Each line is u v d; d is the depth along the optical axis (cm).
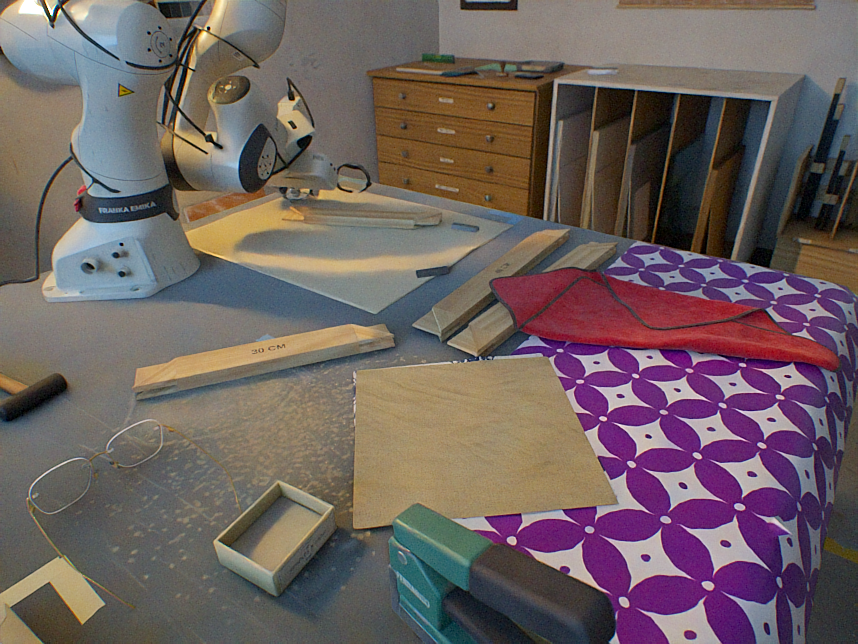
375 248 99.3
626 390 64.1
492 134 278.9
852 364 73.9
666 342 69.8
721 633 40.2
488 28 328.0
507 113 269.6
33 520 50.6
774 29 250.6
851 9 233.1
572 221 299.1
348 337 71.8
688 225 306.7
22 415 63.0
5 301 86.0
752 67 261.0
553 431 58.3
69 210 211.7
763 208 266.8
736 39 260.2
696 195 298.1
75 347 74.6
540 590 28.8
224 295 86.1
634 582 44.1
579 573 44.8
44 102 195.8
